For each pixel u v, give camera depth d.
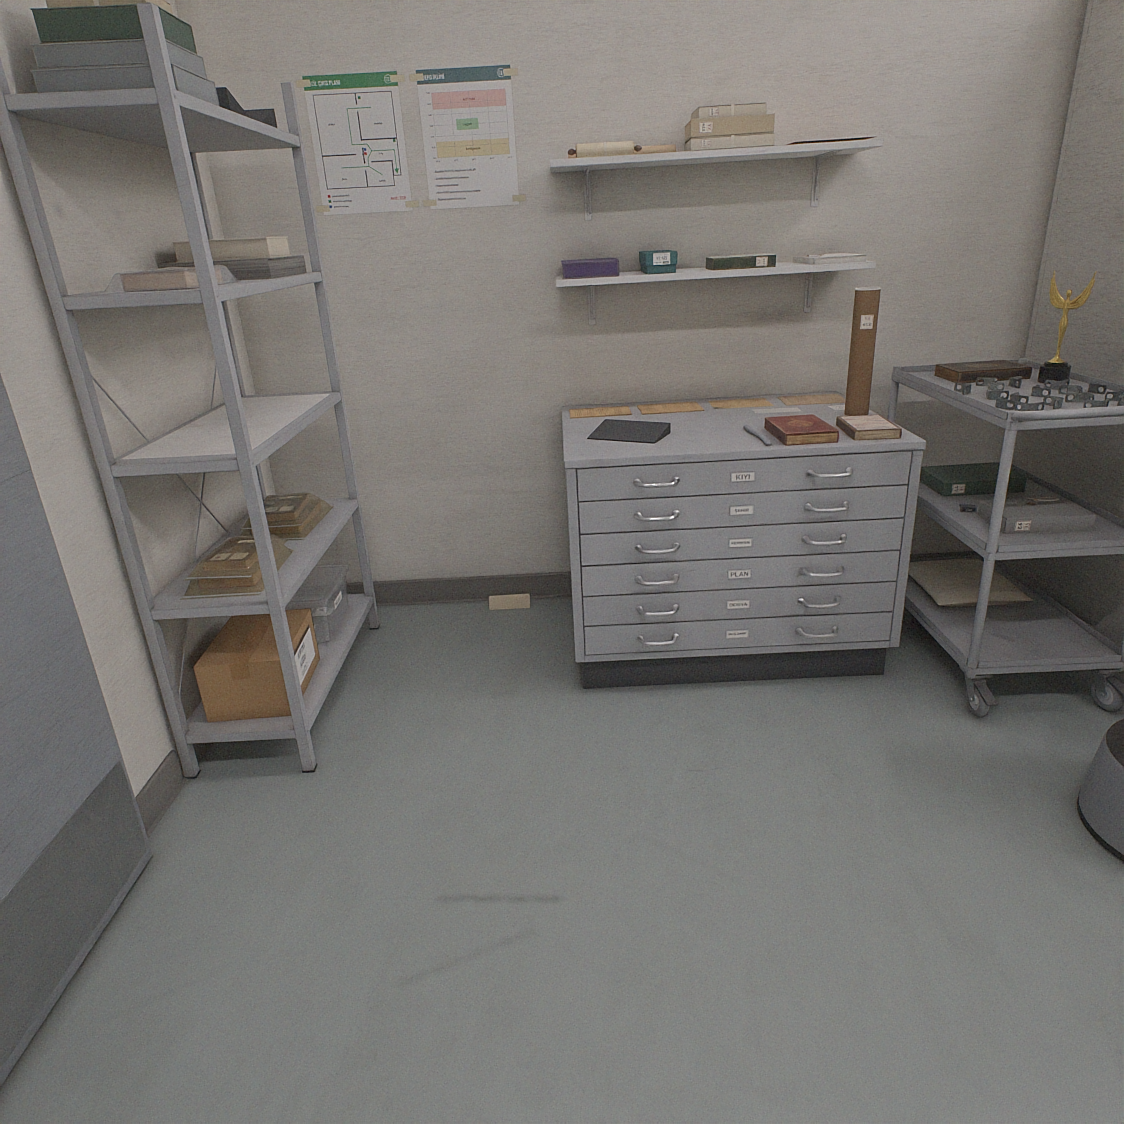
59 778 1.620
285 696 2.228
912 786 2.052
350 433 2.988
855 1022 1.465
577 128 2.611
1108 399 2.062
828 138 2.628
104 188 2.028
